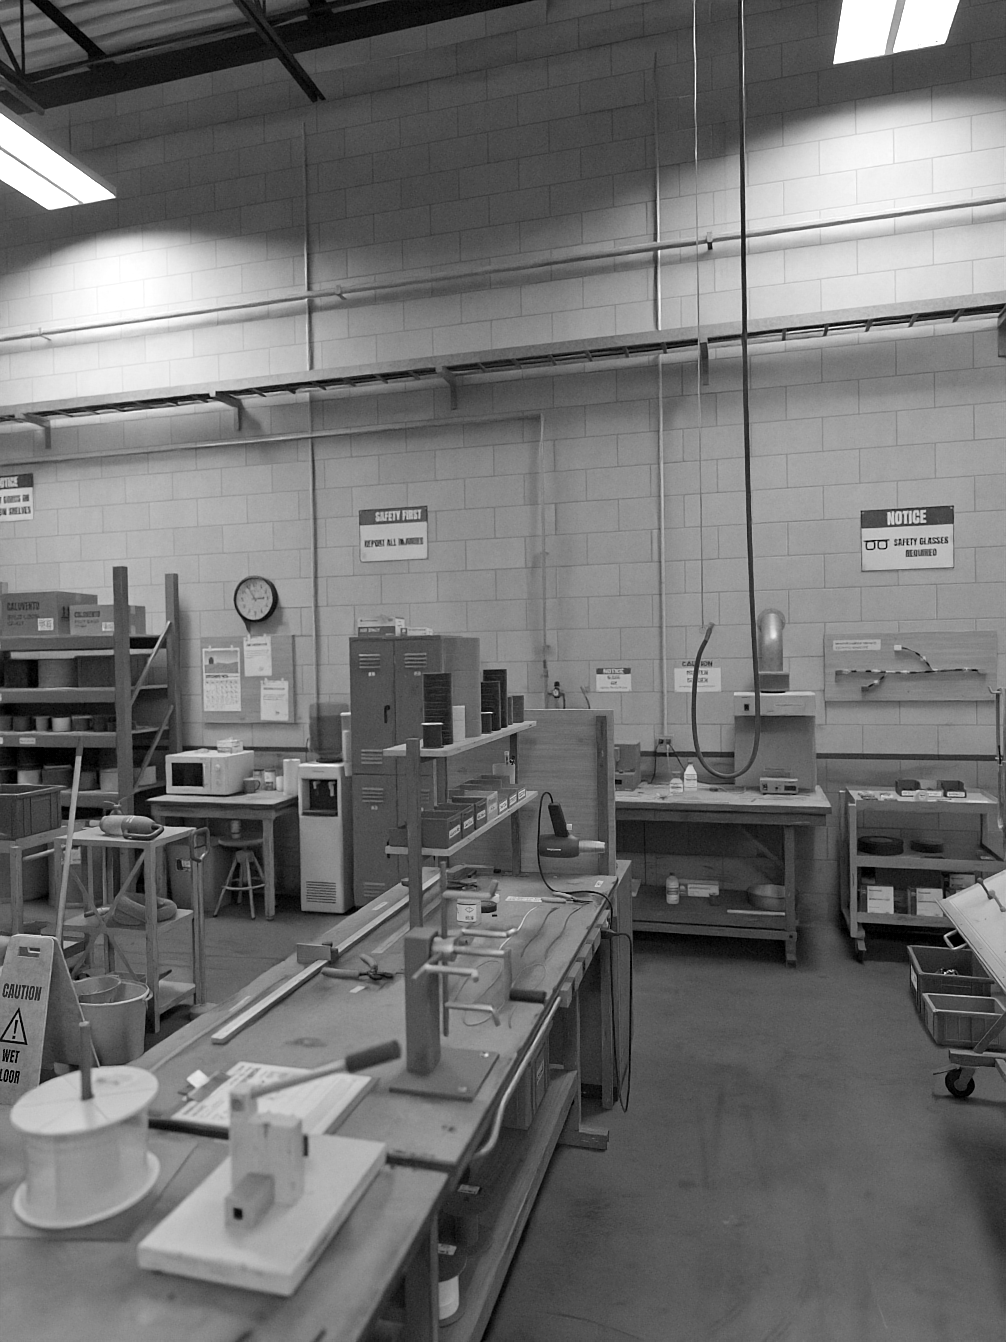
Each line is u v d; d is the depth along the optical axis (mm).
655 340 5198
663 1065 3546
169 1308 1079
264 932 5375
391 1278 1130
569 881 3081
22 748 6400
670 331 5173
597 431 5574
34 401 6719
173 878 5898
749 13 5277
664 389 5458
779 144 5248
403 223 5892
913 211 4977
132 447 6494
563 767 3260
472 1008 1646
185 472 6379
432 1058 1657
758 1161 2866
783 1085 3365
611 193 5519
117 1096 1329
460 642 2523
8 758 6488
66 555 6671
